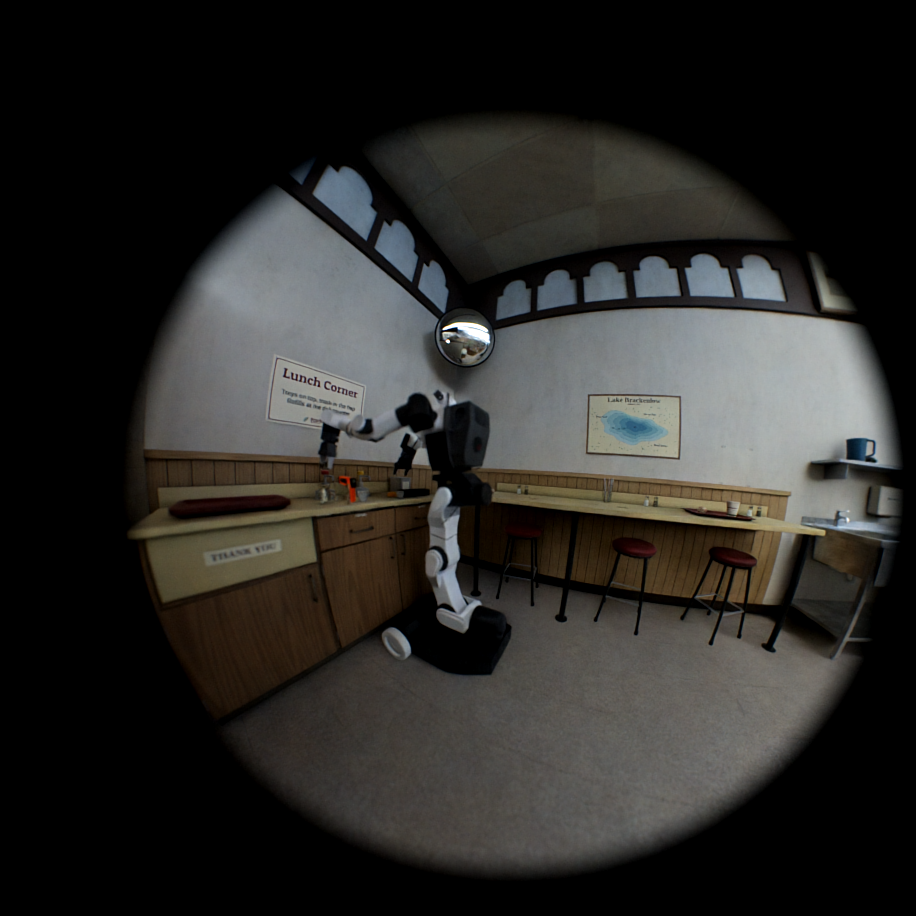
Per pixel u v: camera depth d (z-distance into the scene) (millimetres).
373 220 887
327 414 762
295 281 672
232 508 470
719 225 836
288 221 501
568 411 1765
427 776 409
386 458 1557
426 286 1541
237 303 486
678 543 1453
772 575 1107
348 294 967
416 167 732
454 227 1279
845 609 691
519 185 911
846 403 741
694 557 1399
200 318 383
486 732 599
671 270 1215
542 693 799
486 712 690
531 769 462
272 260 533
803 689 474
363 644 959
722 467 1278
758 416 1111
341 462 1191
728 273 1007
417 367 1696
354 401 1221
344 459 1209
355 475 1312
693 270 1133
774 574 1099
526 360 1880
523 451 1965
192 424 461
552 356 1774
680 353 1321
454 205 1068
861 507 733
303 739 401
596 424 1673
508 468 2040
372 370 1300
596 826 276
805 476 967
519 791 390
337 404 1113
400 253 1187
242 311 517
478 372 2106
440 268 1626
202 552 360
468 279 1952
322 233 671
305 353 857
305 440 968
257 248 453
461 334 1589
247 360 607
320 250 708
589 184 844
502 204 1073
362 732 503
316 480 1056
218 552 403
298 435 926
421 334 1649
